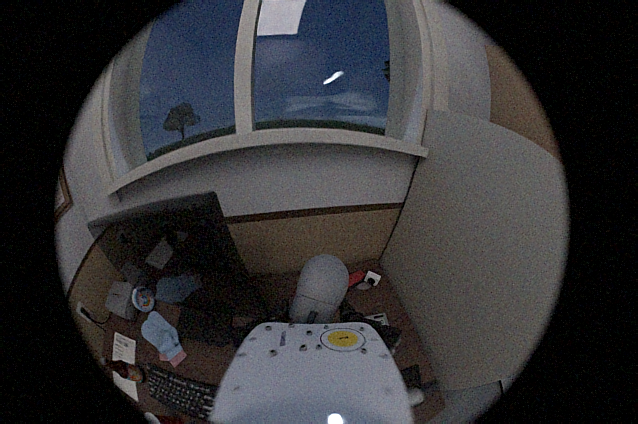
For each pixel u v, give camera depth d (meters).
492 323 0.089
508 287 0.080
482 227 0.167
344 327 0.092
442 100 0.211
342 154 0.308
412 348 0.264
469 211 0.200
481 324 0.118
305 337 0.079
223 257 0.144
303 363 0.052
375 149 0.307
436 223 0.304
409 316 0.385
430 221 0.325
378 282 0.481
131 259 0.129
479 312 0.137
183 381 0.118
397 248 0.478
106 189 0.120
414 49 0.138
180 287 0.184
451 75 0.153
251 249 0.424
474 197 0.182
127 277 0.166
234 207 0.331
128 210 0.092
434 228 0.312
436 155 0.266
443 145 0.235
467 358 0.106
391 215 0.458
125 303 0.175
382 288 0.459
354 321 0.111
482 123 0.108
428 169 0.305
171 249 0.127
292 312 0.149
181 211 0.103
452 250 0.251
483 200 0.160
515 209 0.082
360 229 0.465
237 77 0.188
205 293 0.196
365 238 0.499
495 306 0.099
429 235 0.331
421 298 0.345
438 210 0.294
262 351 0.061
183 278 0.166
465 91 0.178
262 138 0.222
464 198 0.210
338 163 0.320
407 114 0.298
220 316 0.338
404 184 0.391
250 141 0.220
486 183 0.145
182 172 0.242
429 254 0.330
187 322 0.287
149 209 0.094
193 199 0.104
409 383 0.168
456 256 0.238
